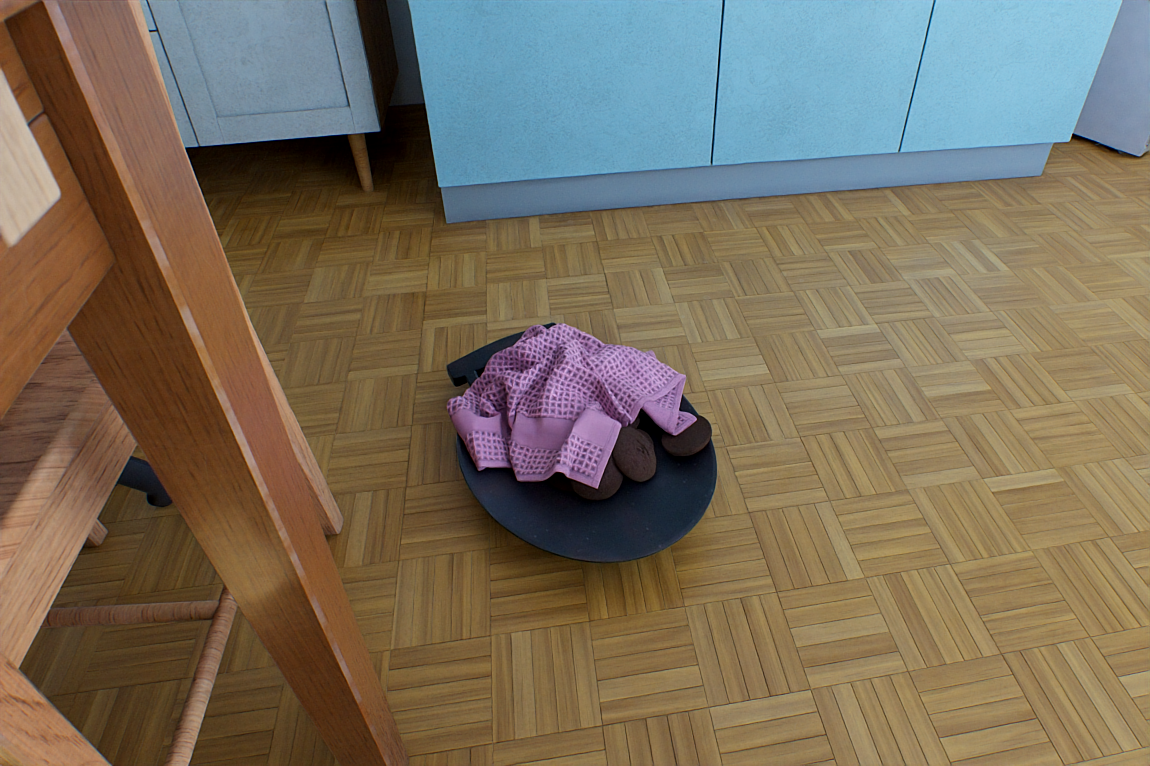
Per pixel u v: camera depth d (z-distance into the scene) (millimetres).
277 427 431
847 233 1505
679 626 827
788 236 1497
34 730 372
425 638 817
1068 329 1249
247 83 1449
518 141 1412
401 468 1015
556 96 1370
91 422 435
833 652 800
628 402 968
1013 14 1408
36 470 389
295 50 1426
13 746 358
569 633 821
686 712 751
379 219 1568
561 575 880
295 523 448
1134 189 1662
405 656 801
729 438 1055
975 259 1426
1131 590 852
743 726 739
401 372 1174
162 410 357
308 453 833
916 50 1424
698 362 1187
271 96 1472
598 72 1355
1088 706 747
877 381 1148
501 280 1378
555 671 787
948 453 1027
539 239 1494
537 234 1510
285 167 1781
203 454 379
